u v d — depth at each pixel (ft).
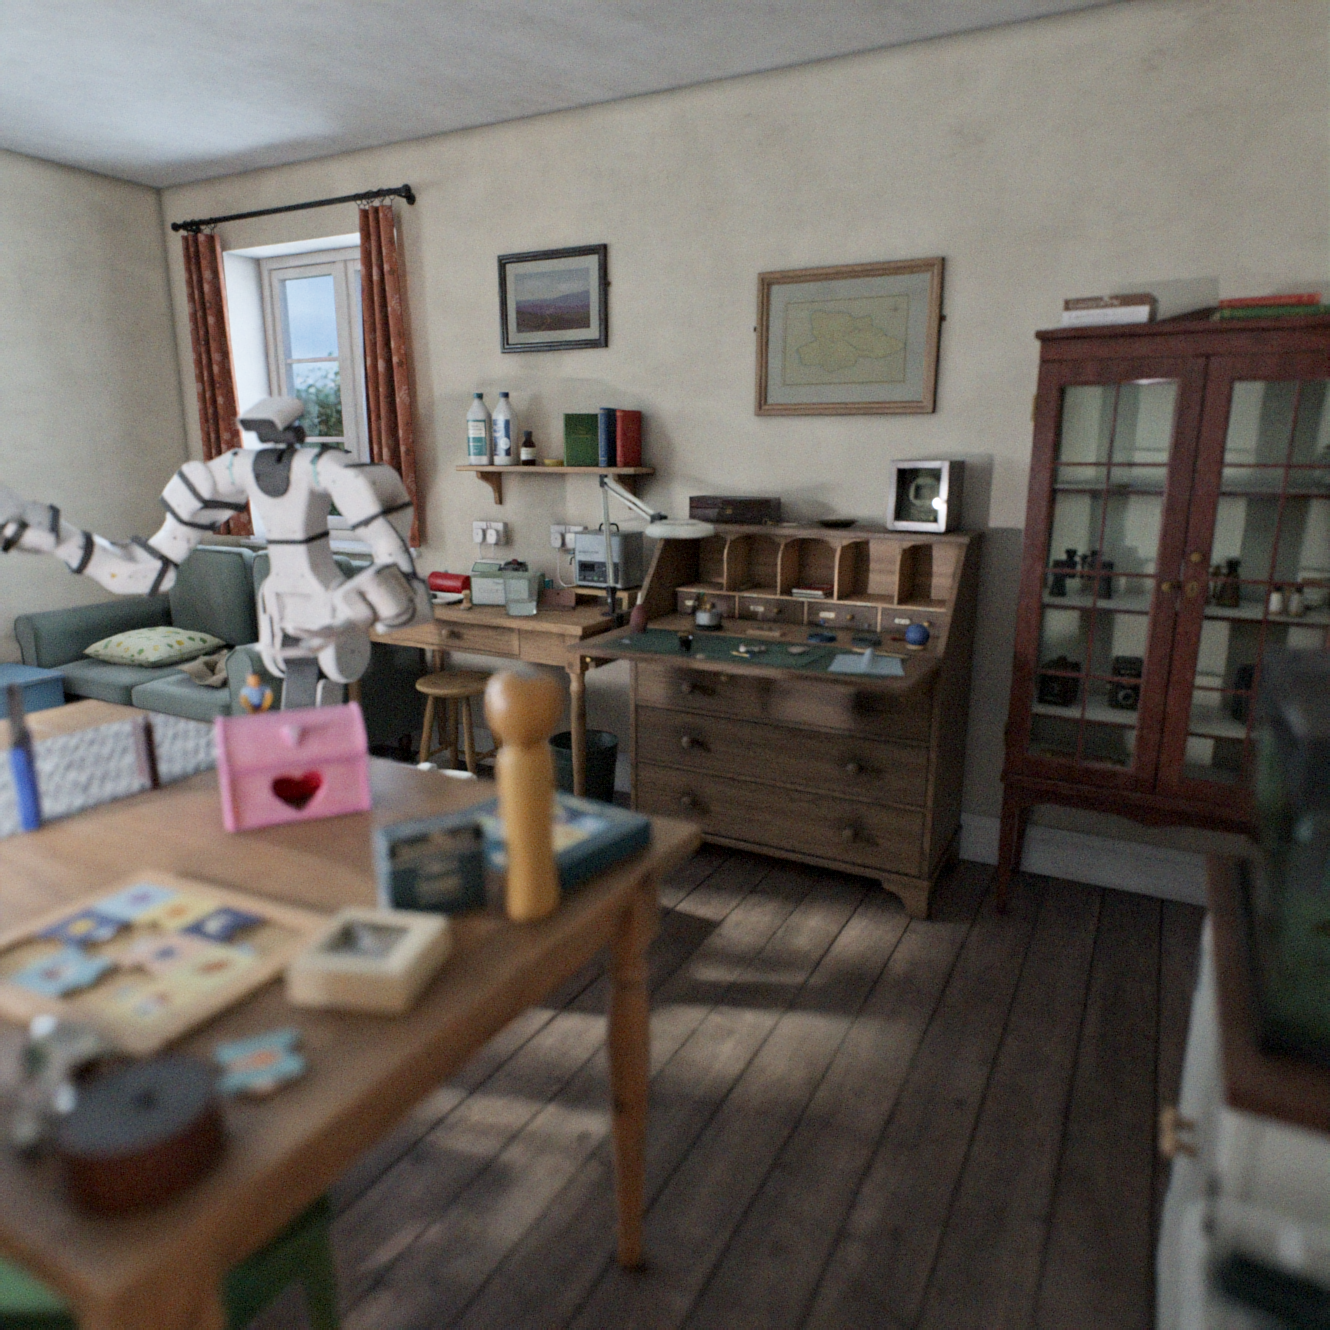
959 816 9.790
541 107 10.386
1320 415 7.731
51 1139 2.484
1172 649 7.634
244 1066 2.744
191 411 14.351
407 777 5.213
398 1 7.923
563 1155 5.763
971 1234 5.192
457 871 3.647
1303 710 3.058
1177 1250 4.073
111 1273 2.082
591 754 10.637
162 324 13.985
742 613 9.878
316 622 7.525
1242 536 8.154
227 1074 2.742
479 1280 4.897
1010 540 9.164
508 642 10.059
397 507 7.110
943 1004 7.338
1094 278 8.396
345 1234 5.182
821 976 7.720
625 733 11.748
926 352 9.141
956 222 8.835
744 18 8.220
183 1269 2.190
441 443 12.213
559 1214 5.319
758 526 9.506
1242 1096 2.839
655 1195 5.456
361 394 13.551
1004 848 8.634
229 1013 3.037
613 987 4.646
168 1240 2.169
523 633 9.949
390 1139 5.892
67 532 6.997
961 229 8.826
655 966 7.867
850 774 8.599
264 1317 4.686
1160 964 7.958
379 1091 2.723
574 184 10.603
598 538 10.450
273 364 14.183
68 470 13.016
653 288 10.400
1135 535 8.541
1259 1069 2.928
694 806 9.604
